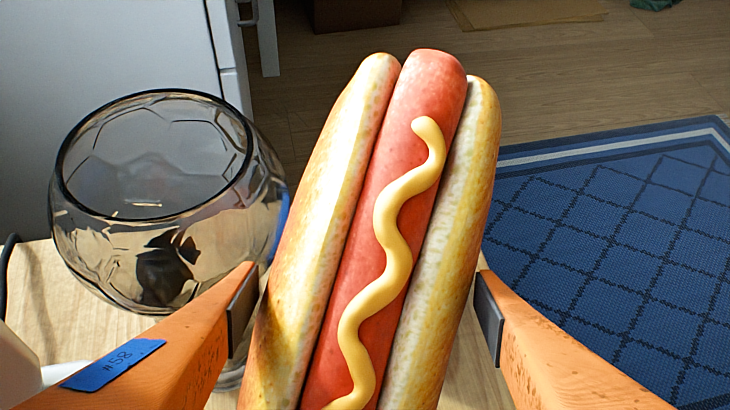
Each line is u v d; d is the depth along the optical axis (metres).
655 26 1.903
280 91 1.565
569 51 1.774
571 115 1.569
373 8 1.738
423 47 1.742
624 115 1.583
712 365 1.090
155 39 0.461
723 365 1.091
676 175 1.429
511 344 0.121
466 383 0.284
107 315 0.297
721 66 1.770
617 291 1.190
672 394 1.047
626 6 1.979
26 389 0.172
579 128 1.535
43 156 0.528
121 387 0.094
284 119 1.490
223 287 0.139
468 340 0.299
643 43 1.830
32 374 0.177
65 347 0.284
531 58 1.737
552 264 1.226
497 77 1.664
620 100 1.626
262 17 1.450
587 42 1.814
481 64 1.702
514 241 1.261
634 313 1.157
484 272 0.157
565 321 1.136
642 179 1.413
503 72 1.682
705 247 1.281
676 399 1.041
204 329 0.117
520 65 1.710
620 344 1.109
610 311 1.157
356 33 1.772
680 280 1.217
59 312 0.296
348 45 1.727
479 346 0.298
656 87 1.677
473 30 1.814
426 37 1.779
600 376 0.103
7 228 0.592
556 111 1.577
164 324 0.118
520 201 1.341
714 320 1.157
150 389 0.094
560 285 1.192
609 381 0.102
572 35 1.836
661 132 1.536
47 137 0.513
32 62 0.452
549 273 1.210
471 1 1.900
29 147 0.517
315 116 1.505
